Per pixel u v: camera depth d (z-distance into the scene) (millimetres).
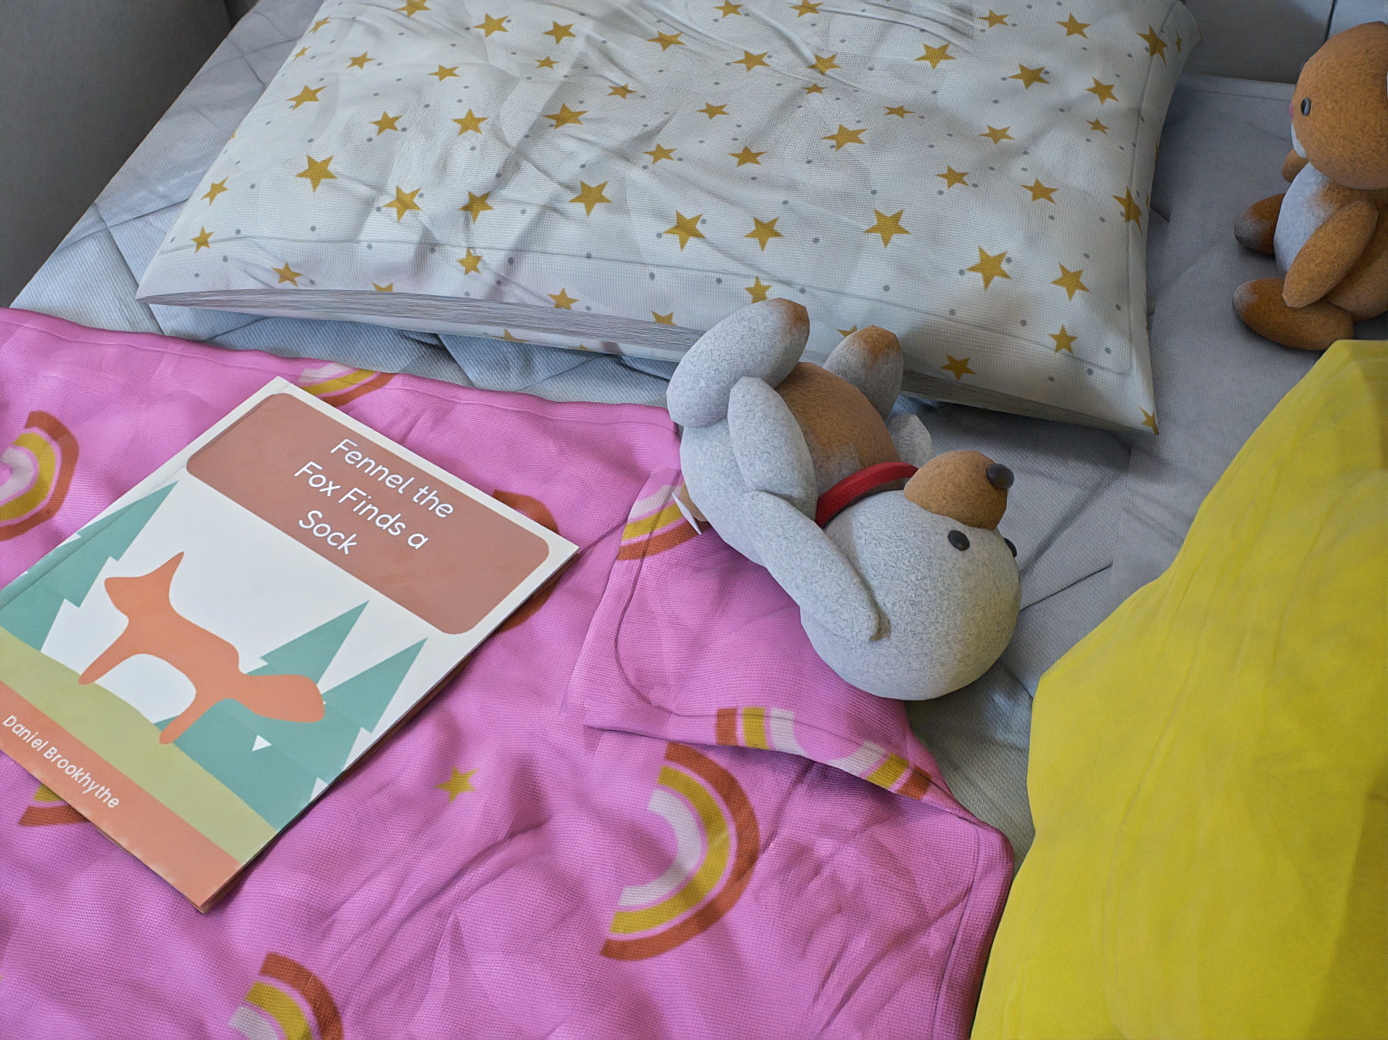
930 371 997
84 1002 806
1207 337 1071
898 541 831
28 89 1292
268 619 946
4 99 1268
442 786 875
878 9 1133
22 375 1098
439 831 856
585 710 896
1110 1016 651
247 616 948
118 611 957
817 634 853
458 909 826
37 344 1117
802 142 1038
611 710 892
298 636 937
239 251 1064
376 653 926
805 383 899
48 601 965
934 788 848
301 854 848
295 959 817
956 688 864
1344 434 691
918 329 983
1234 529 707
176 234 1078
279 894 835
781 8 1153
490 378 1086
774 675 874
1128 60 1108
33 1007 807
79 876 858
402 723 902
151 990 807
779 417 854
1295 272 1014
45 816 875
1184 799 633
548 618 943
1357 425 692
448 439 1037
